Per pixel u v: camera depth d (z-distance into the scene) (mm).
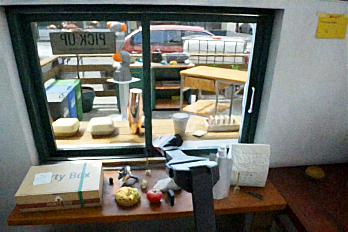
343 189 1109
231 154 1044
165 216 941
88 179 976
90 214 912
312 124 1192
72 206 934
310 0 940
